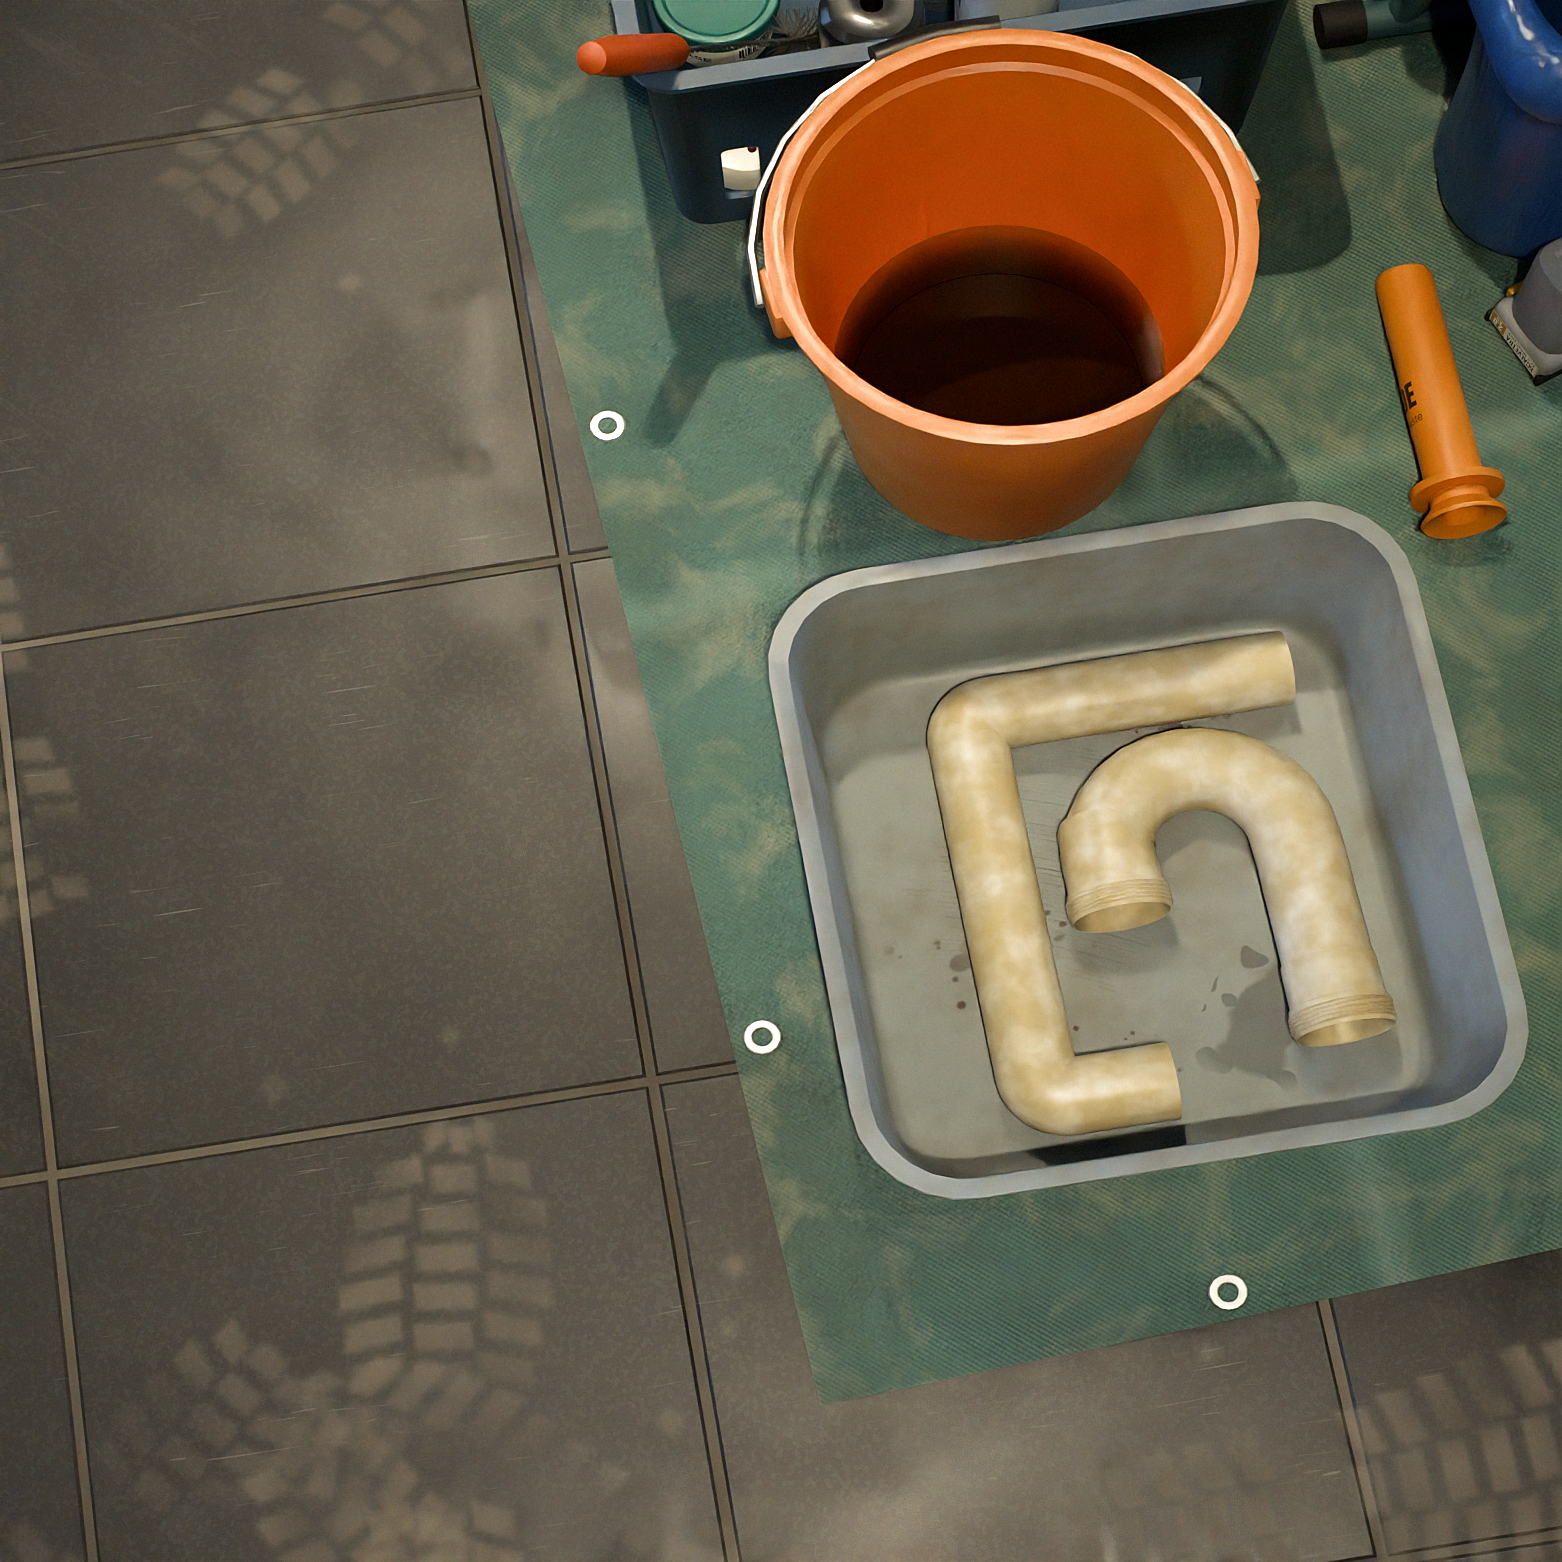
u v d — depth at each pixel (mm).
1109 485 1594
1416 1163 1524
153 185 1716
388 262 1696
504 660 1624
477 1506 1495
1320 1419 1490
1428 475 1602
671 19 1683
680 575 1633
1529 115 1517
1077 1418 1495
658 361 1671
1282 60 1709
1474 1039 1466
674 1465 1497
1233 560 1532
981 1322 1508
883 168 1531
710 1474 1495
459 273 1692
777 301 1433
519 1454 1501
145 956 1584
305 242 1702
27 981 1584
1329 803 1546
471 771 1607
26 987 1582
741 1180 1537
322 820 1602
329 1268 1532
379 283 1693
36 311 1696
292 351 1683
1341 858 1530
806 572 1631
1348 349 1655
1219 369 1655
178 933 1587
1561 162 1547
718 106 1548
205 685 1627
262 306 1691
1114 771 1544
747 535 1638
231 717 1621
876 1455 1494
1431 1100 1485
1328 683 1597
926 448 1473
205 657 1632
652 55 1476
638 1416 1504
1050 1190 1528
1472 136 1586
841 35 1555
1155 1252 1516
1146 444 1644
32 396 1681
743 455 1652
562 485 1652
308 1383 1516
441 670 1624
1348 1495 1479
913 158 1539
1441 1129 1528
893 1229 1525
